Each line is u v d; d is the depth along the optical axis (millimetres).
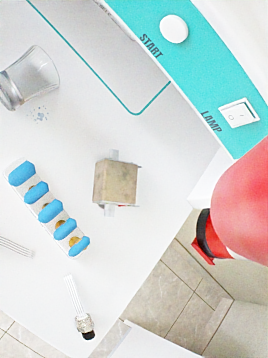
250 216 84
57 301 322
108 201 340
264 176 71
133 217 387
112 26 408
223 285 1336
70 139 356
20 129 326
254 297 1231
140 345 955
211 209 151
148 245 394
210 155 473
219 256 719
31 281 310
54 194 338
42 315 310
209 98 248
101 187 341
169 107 442
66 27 369
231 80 221
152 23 223
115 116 392
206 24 196
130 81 411
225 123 258
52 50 356
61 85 358
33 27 345
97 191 349
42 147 337
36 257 318
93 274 349
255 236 84
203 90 246
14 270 303
